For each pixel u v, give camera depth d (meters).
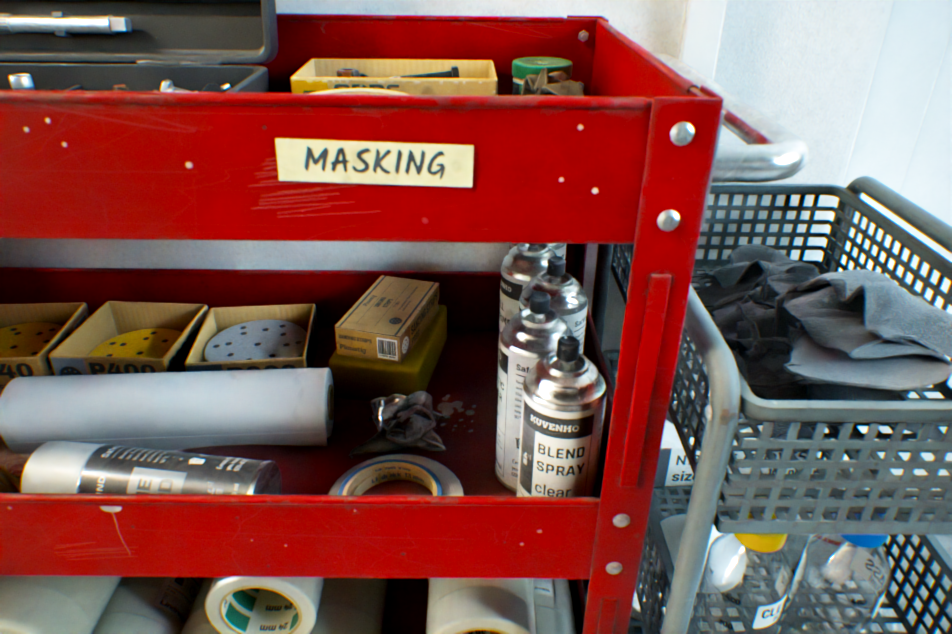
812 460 0.459
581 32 0.721
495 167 0.396
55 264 0.900
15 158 0.393
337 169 0.395
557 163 0.395
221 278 0.863
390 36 0.726
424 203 0.406
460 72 0.735
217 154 0.392
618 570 0.549
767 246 0.860
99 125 0.384
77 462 0.580
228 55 0.704
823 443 0.452
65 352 0.770
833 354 0.550
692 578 0.514
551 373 0.513
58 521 0.529
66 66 0.671
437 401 0.763
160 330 0.858
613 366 0.978
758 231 0.879
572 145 0.390
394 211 0.408
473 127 0.385
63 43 0.704
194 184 0.400
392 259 0.897
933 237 0.659
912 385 0.514
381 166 0.394
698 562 0.507
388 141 0.388
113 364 0.745
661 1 0.749
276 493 0.613
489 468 0.670
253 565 0.553
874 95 0.925
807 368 0.541
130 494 0.520
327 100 0.376
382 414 0.671
